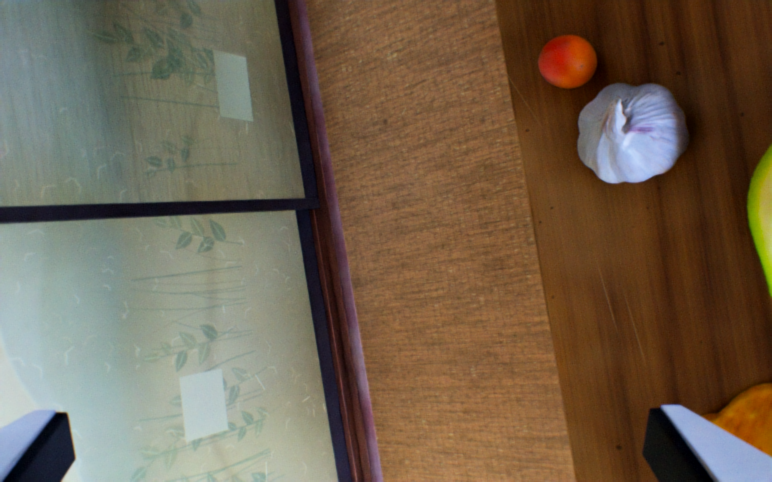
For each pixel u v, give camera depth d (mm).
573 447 380
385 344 1354
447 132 1227
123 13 1119
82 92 1040
